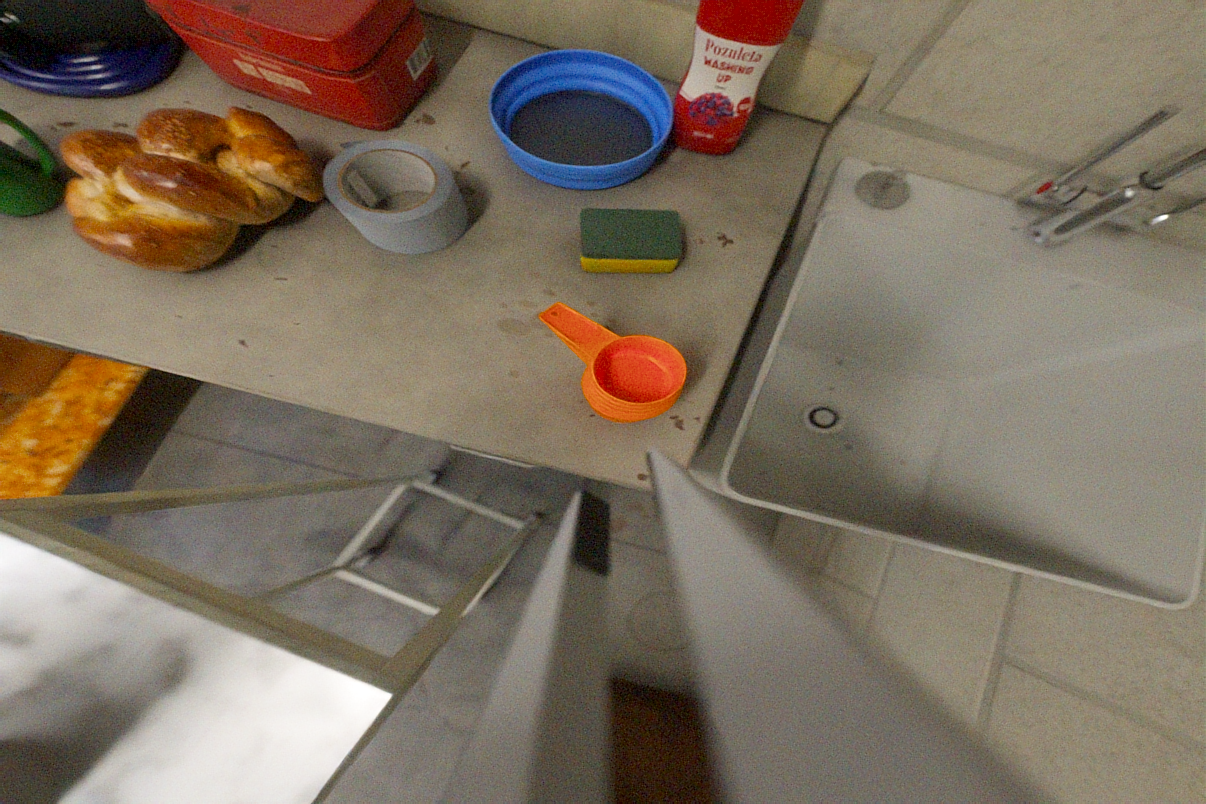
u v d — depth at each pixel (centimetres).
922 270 47.3
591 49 37.6
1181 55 29.7
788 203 37.5
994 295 48.5
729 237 36.6
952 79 34.7
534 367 33.5
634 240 32.4
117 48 34.8
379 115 34.5
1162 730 38.7
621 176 35.2
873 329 62.3
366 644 110.1
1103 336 50.8
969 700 54.8
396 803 104.6
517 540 79.6
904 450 71.1
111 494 36.6
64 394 94.7
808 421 70.8
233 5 28.2
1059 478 52.2
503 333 33.8
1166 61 30.2
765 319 46.5
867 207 42.7
